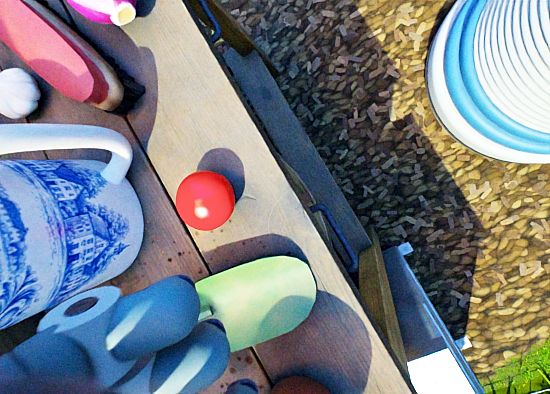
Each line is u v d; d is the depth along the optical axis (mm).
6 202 222
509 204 966
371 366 286
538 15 562
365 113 1070
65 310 100
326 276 292
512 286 981
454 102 851
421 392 451
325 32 1088
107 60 335
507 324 993
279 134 881
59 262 250
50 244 242
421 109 1015
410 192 1047
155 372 113
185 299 106
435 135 1009
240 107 304
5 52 390
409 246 1059
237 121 306
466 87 793
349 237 846
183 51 317
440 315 1050
